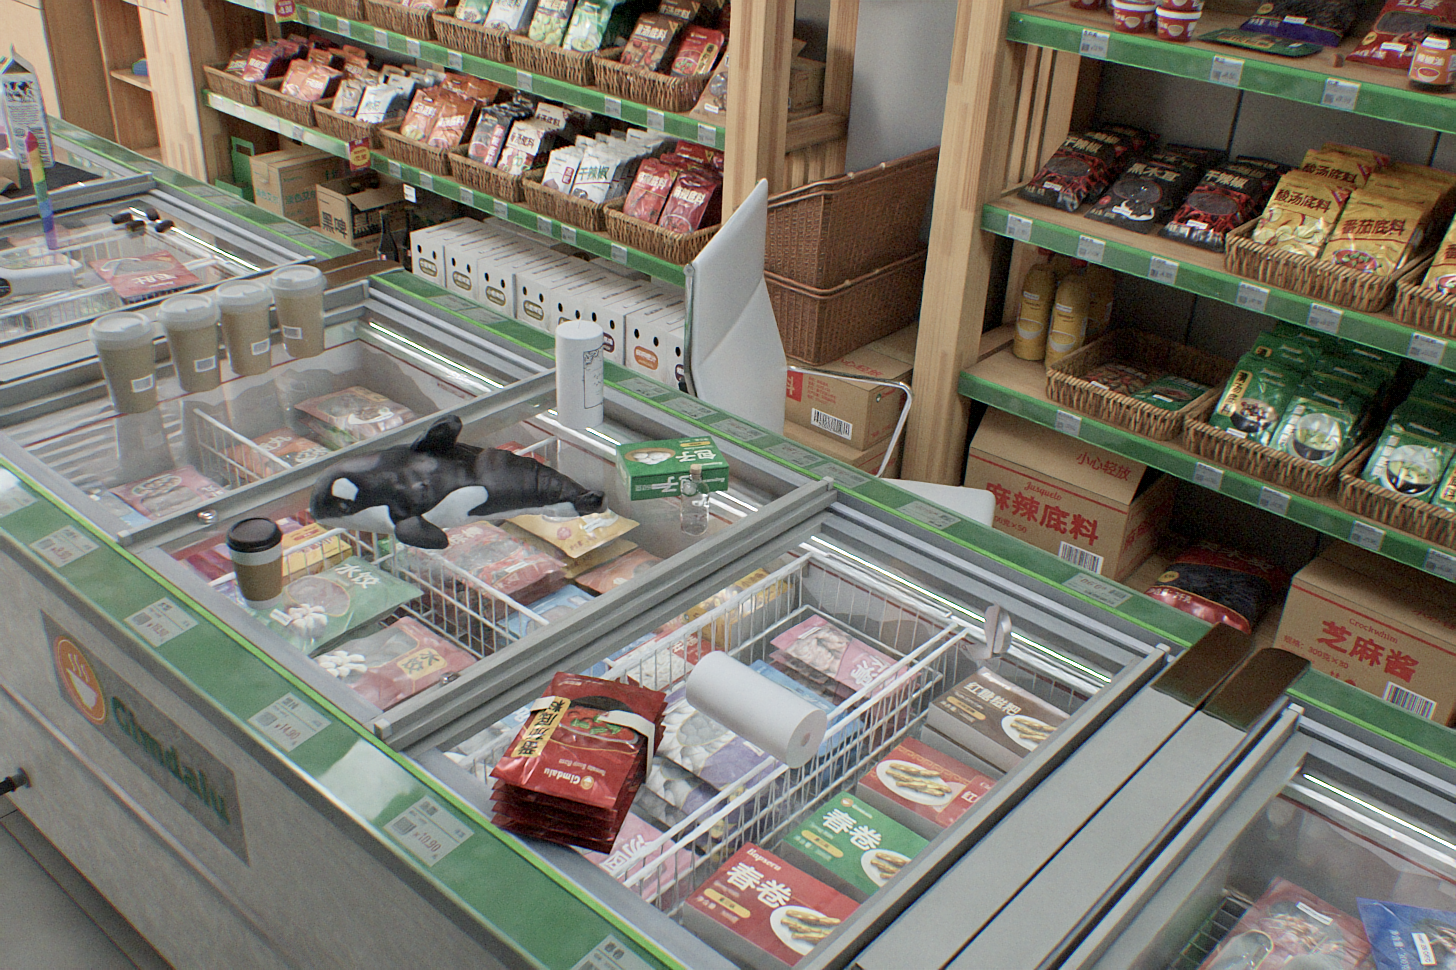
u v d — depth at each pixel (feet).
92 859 7.442
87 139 11.252
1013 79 9.518
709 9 12.194
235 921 6.275
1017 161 10.247
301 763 5.018
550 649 5.636
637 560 7.494
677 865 5.118
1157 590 10.077
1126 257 9.233
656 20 11.955
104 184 10.143
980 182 9.682
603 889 4.647
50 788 7.498
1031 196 9.953
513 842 4.676
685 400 7.717
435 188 13.915
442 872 4.595
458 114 13.877
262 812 5.600
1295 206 8.852
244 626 5.662
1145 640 5.990
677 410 7.560
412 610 7.363
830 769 5.783
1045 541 10.604
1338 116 9.494
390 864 4.729
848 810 5.617
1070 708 6.231
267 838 5.663
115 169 10.588
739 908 4.983
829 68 11.638
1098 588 6.268
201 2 15.809
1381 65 8.316
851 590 6.870
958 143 9.656
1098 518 10.239
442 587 7.064
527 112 13.590
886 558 6.580
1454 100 7.658
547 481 6.447
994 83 9.351
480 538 7.434
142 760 6.346
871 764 6.544
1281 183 8.968
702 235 12.042
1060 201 9.814
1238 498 9.296
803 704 5.174
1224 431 9.577
